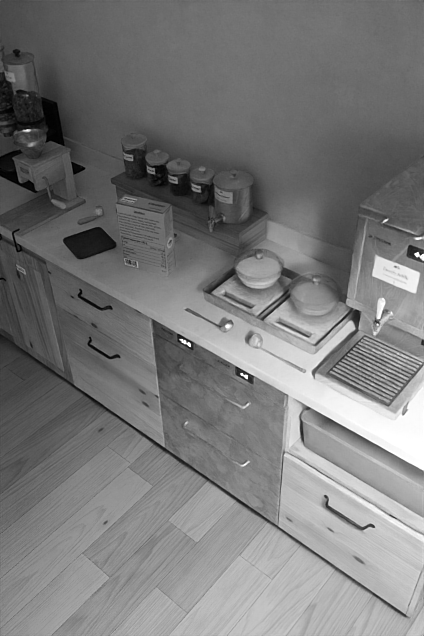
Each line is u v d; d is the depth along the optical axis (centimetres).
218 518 262.7
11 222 268.9
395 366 194.2
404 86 189.7
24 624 231.3
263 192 248.7
